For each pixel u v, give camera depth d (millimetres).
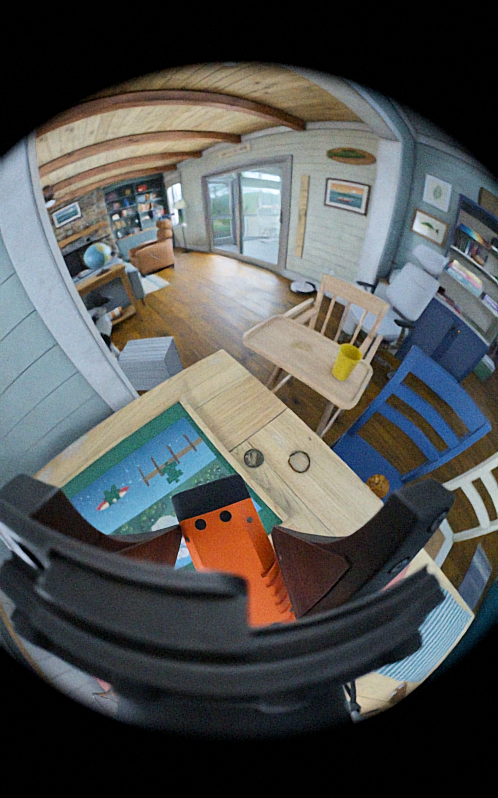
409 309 1053
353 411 1390
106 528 347
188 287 2673
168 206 3729
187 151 1529
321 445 476
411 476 595
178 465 447
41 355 352
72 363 440
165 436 490
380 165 427
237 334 1919
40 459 505
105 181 1687
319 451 467
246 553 100
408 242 1071
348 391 547
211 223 3279
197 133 840
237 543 104
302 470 443
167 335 1969
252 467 450
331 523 365
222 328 1987
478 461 954
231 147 1354
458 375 1114
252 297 2380
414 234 947
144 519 370
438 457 462
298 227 2003
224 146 1367
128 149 828
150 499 398
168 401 543
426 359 400
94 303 1185
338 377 564
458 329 931
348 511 376
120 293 2015
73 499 377
